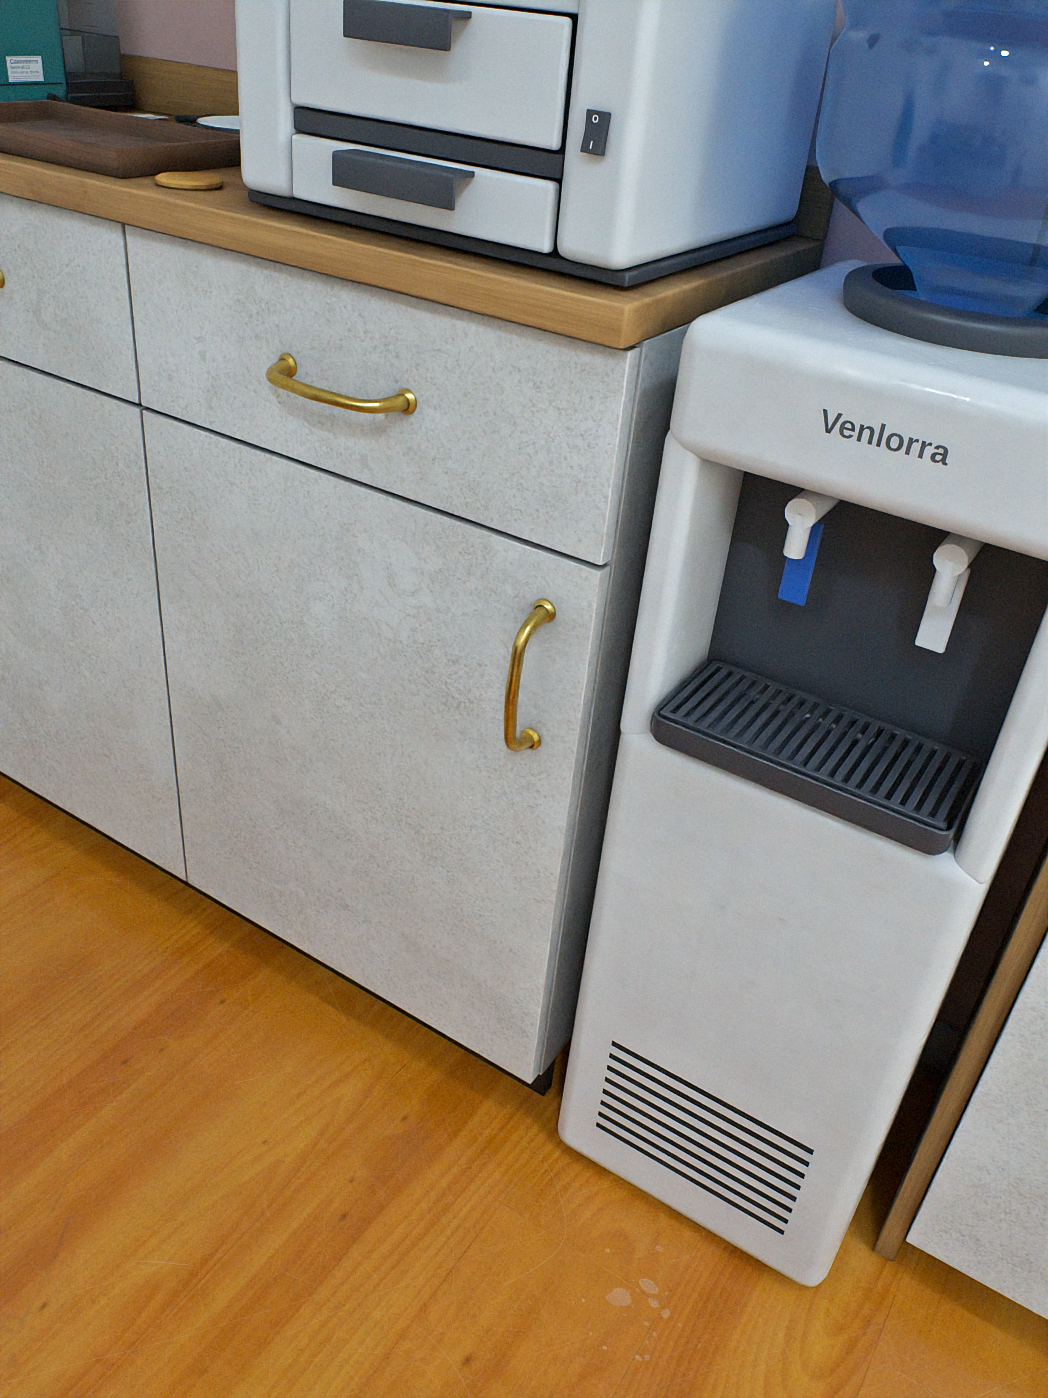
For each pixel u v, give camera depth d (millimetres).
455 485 923
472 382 872
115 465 1151
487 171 794
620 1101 1137
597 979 1079
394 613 1022
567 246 784
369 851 1190
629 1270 1129
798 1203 1059
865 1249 1170
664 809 945
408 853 1156
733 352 749
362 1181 1186
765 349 738
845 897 883
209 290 980
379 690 1076
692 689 932
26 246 1085
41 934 1436
